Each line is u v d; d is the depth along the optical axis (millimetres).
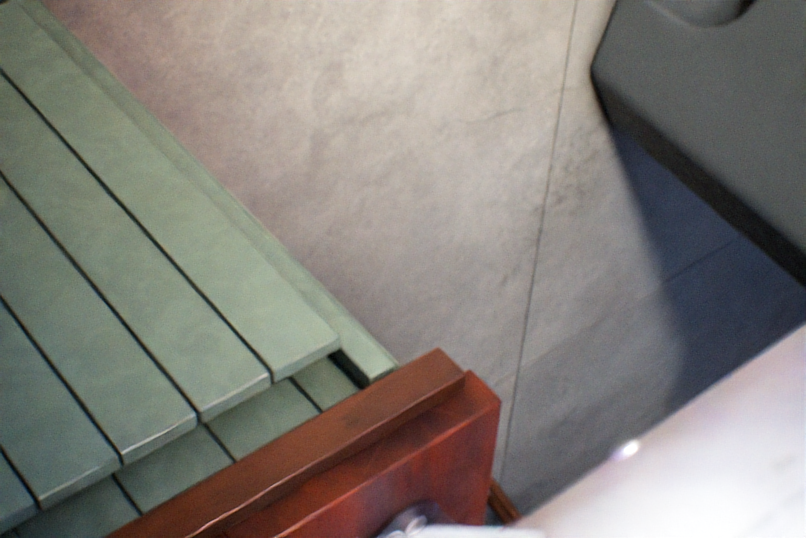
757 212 2423
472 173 2652
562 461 3880
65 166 1351
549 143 2767
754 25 2346
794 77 2301
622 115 2714
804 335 79
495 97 2542
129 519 1116
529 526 72
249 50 2048
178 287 1238
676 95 2510
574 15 2546
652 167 3122
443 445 1200
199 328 1204
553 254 3074
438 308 2890
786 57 2307
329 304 1262
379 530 1223
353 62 2219
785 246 2426
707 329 3973
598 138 2882
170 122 2034
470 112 2520
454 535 68
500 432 3484
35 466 1091
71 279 1240
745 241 3748
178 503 1103
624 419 3990
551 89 2648
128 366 1169
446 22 2311
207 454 1167
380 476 1159
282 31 2068
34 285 1233
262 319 1214
